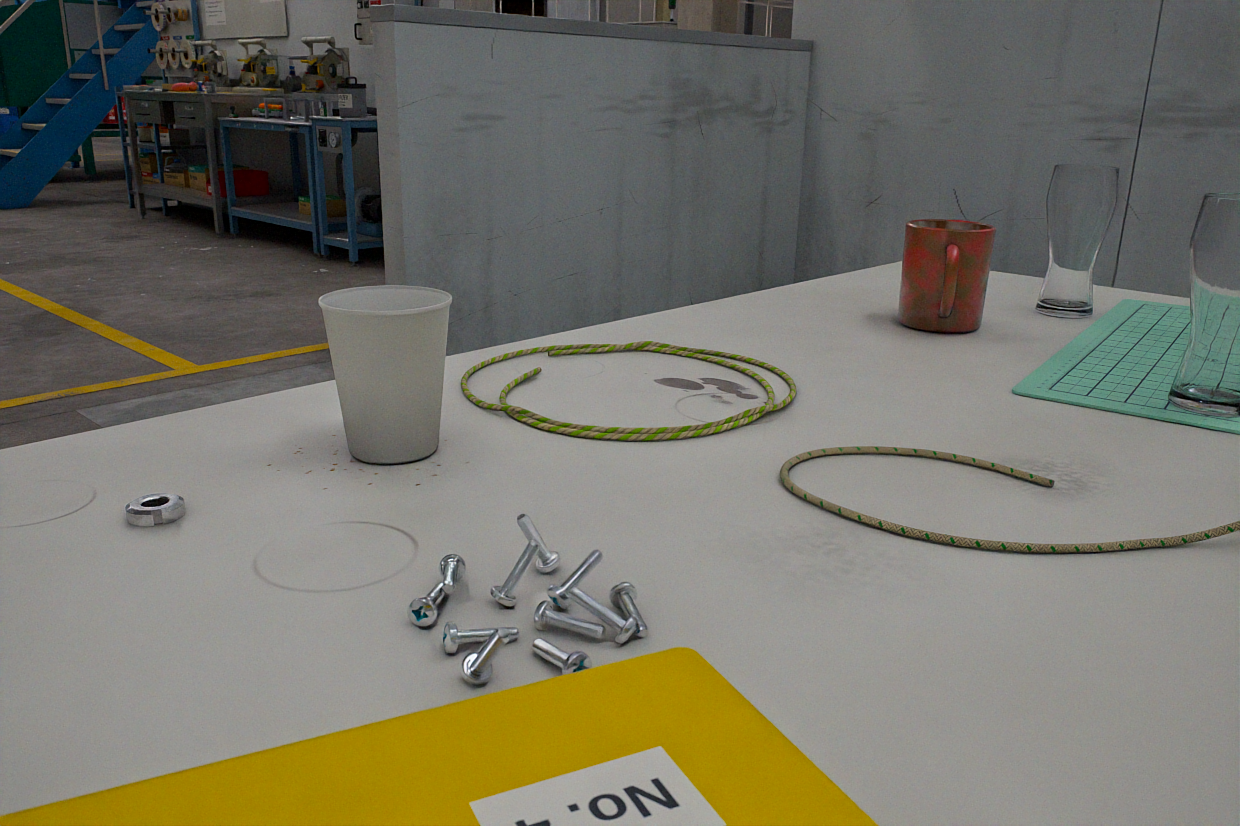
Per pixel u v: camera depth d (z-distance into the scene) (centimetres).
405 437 56.6
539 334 248.5
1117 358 83.0
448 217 220.6
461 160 219.6
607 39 242.5
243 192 653.3
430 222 217.4
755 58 284.9
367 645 38.7
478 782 21.2
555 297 249.5
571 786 21.1
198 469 56.0
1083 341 88.6
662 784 21.2
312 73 576.8
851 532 49.6
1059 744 33.6
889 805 30.6
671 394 71.6
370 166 612.0
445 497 52.8
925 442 62.7
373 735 22.7
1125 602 43.2
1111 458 60.6
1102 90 249.7
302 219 578.6
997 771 32.2
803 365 80.0
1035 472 58.1
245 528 48.7
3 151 796.7
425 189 214.6
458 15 210.2
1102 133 251.8
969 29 269.3
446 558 43.5
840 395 72.2
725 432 63.8
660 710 23.8
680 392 72.1
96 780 31.0
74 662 37.2
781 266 317.9
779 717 34.8
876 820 29.9
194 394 317.5
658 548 47.4
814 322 95.1
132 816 20.1
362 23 546.3
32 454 57.7
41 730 33.3
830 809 20.7
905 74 284.3
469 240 226.2
